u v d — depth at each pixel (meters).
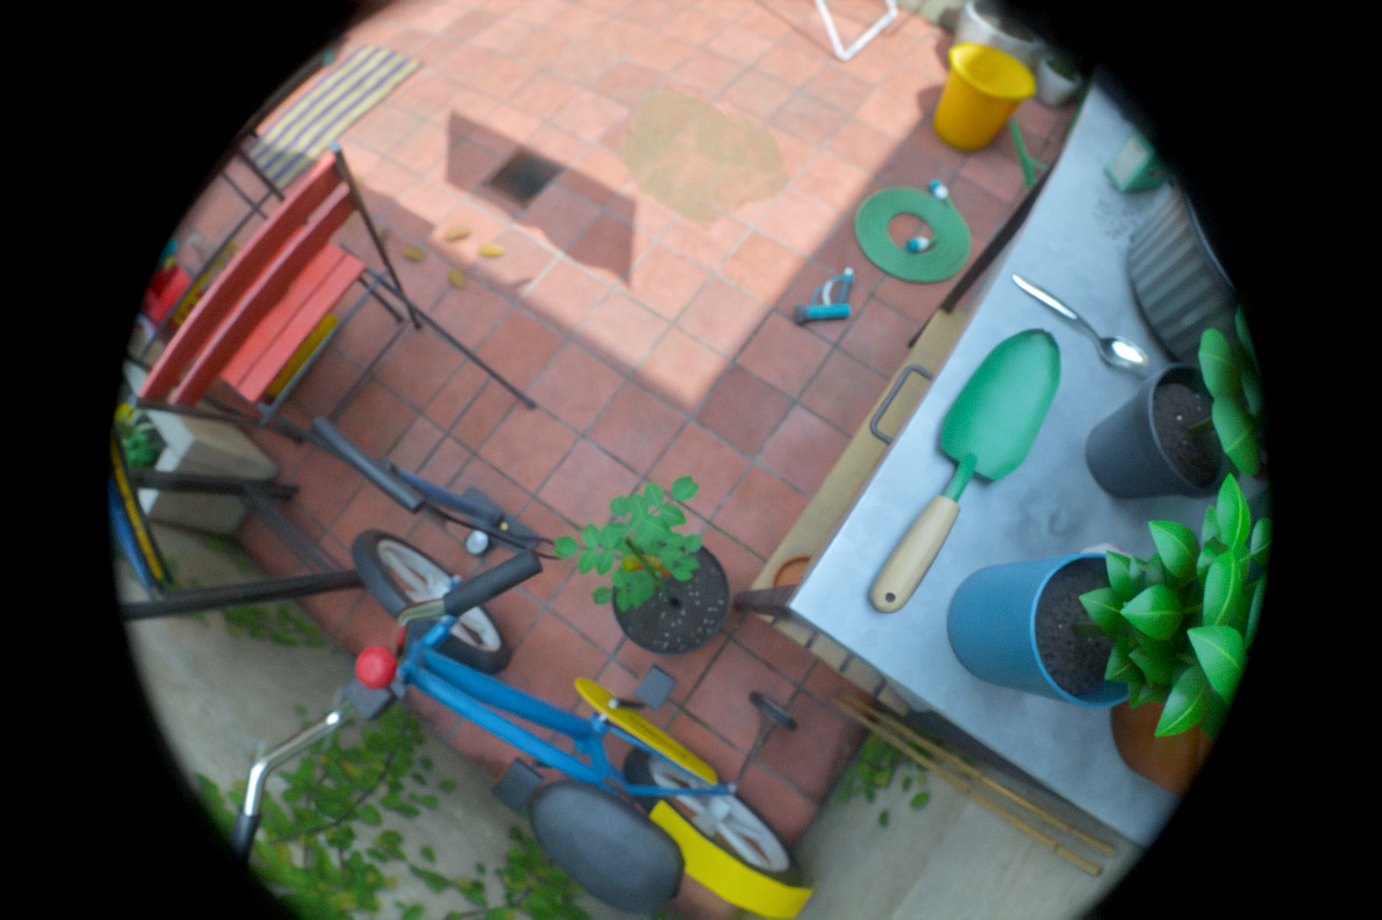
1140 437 0.346
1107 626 0.246
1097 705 0.279
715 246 1.415
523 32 1.642
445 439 1.295
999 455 0.418
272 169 1.514
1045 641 0.308
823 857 0.948
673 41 1.614
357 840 0.688
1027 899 0.484
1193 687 0.177
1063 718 0.380
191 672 0.722
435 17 1.693
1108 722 0.378
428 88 1.583
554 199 1.456
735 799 1.061
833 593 0.404
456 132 1.527
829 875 0.884
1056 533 0.413
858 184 1.465
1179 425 0.347
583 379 1.329
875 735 1.098
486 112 1.545
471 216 1.447
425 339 1.358
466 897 0.731
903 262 1.386
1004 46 1.320
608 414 1.307
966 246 1.404
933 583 0.405
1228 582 0.173
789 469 1.273
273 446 1.296
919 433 0.433
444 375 1.334
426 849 0.770
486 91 1.569
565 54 1.605
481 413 1.310
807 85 1.561
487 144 1.511
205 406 1.232
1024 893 0.495
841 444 1.287
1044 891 0.471
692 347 1.347
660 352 1.344
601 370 1.334
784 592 0.571
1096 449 0.409
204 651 0.795
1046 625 0.310
